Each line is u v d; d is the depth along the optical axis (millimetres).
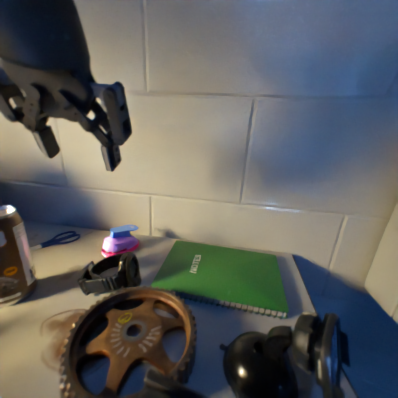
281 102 402
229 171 458
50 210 566
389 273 427
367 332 535
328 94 385
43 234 515
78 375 248
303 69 379
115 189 516
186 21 383
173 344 282
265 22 367
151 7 386
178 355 269
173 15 384
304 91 389
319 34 362
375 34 357
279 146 427
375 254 464
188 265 410
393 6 349
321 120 401
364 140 401
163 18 387
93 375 247
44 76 224
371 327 529
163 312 326
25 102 242
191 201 495
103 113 263
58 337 285
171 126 446
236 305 336
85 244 484
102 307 297
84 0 402
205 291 352
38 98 233
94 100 247
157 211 518
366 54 363
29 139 508
